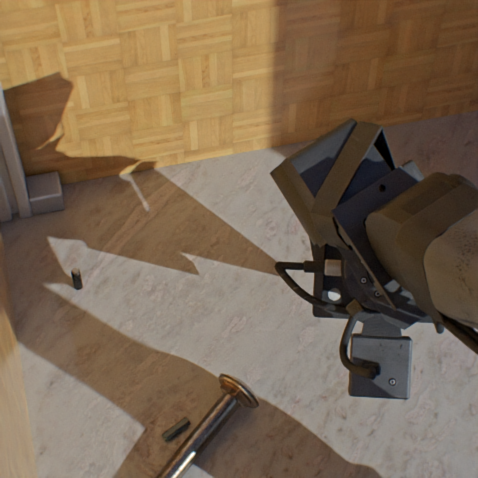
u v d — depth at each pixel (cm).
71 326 113.3
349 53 112.8
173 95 112.5
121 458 107.3
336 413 109.3
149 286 115.3
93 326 113.3
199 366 111.5
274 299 114.7
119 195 120.0
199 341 112.6
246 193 120.2
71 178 120.1
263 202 119.7
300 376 111.0
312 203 84.6
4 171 112.8
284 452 107.6
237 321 113.6
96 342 112.5
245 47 108.9
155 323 113.5
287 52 110.8
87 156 117.6
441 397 110.1
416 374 111.2
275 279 115.7
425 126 124.1
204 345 112.4
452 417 109.2
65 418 109.0
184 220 118.7
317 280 95.5
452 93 121.6
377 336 89.0
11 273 115.9
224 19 105.2
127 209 119.3
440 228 74.9
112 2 100.6
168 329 113.2
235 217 118.9
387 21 110.1
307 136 122.6
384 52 113.8
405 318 84.8
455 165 121.9
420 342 112.7
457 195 76.8
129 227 118.3
